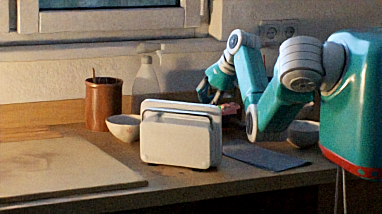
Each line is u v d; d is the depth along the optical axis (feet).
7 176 7.055
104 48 8.978
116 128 8.153
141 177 7.145
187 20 9.593
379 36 6.160
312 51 6.272
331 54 6.257
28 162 7.442
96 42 9.256
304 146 8.273
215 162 7.611
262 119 7.015
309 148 8.323
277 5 9.857
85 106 8.707
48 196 6.726
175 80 9.480
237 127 8.547
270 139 7.247
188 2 9.554
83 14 9.050
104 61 9.069
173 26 9.533
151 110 7.512
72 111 8.925
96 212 6.787
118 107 8.658
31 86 8.776
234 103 9.120
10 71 8.649
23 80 8.727
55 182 6.948
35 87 8.796
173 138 7.475
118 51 9.051
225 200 9.365
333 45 6.302
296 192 8.202
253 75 7.612
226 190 7.277
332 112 6.484
